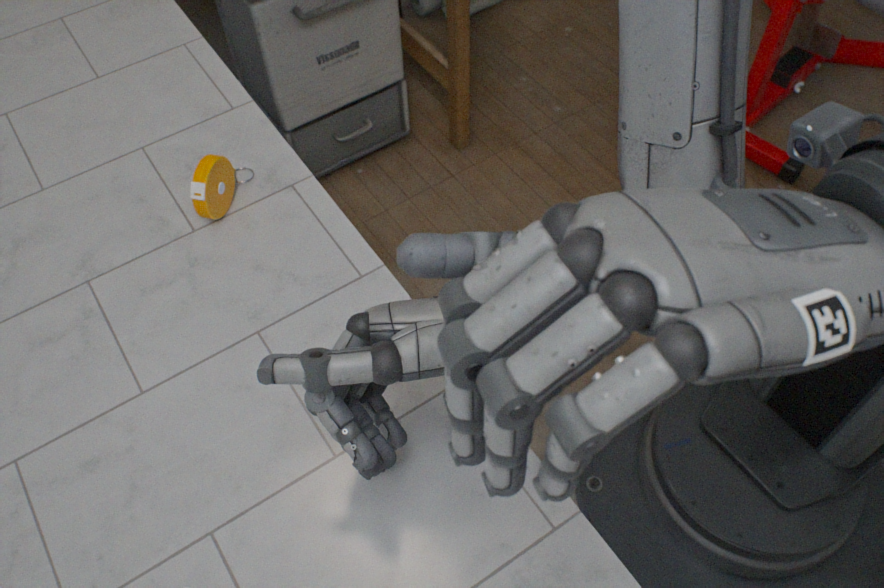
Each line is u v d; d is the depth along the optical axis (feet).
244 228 1.951
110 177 2.071
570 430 0.654
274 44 4.534
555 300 0.711
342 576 1.437
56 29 2.472
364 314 1.305
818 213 0.734
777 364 0.658
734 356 0.630
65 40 2.436
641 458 4.025
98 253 1.915
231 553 1.467
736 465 3.742
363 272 1.858
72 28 2.473
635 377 0.639
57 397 1.677
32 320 1.800
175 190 2.036
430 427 1.612
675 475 3.720
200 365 1.716
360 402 1.454
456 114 5.455
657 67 1.141
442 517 1.498
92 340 1.763
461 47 5.004
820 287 0.689
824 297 0.679
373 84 5.222
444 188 5.517
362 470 1.275
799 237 0.703
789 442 3.749
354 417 1.390
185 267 1.882
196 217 1.978
